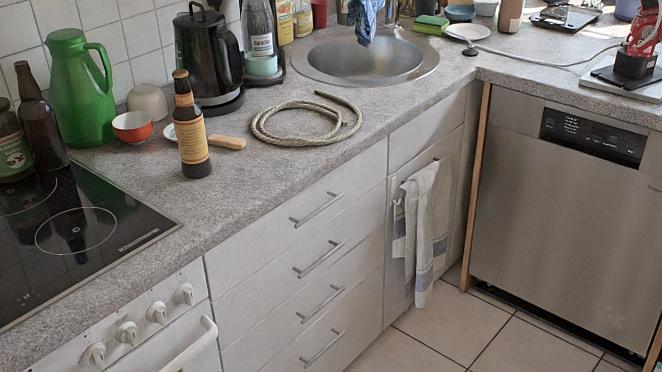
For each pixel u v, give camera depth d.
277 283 1.441
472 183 2.015
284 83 1.730
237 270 1.313
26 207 1.255
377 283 1.832
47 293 1.046
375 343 2.076
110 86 1.424
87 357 1.065
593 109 1.626
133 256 1.128
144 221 1.207
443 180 1.836
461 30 2.027
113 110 1.465
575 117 1.691
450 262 2.214
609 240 1.784
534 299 2.059
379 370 1.983
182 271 1.187
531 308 2.188
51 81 1.396
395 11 2.042
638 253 1.743
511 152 1.870
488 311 2.185
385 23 2.078
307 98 1.649
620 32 1.994
